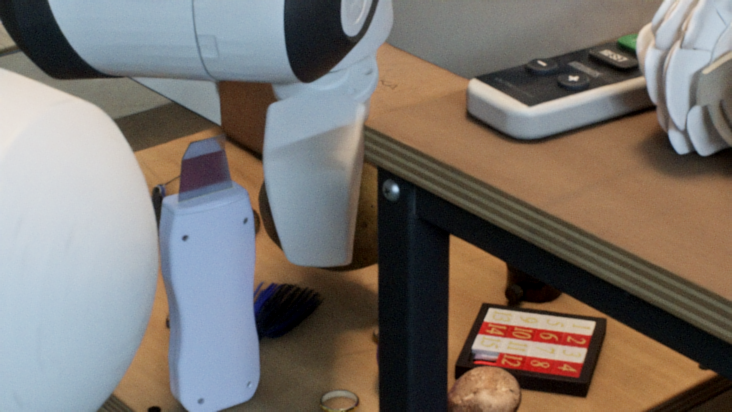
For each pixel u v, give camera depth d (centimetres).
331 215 94.2
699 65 69.3
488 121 73.7
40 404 41.8
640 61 70.1
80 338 41.7
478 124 74.4
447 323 78.6
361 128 95.1
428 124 74.4
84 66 84.2
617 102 74.3
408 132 73.6
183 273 94.7
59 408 42.4
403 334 77.6
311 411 99.7
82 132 42.7
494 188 68.8
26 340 40.6
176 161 131.7
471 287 113.1
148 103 168.2
